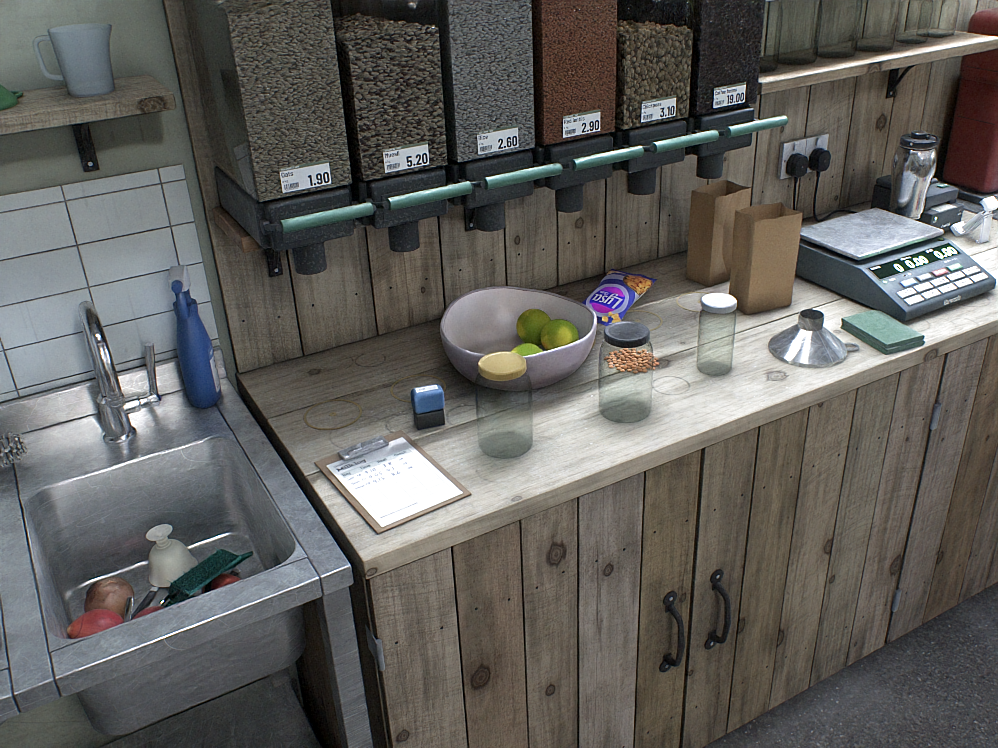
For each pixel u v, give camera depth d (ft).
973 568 7.318
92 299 5.167
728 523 5.466
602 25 4.999
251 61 4.176
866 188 7.929
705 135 5.288
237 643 4.230
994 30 7.320
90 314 4.491
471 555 4.520
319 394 5.479
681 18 5.453
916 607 7.096
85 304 4.560
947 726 6.798
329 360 5.849
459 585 4.561
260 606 3.976
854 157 7.699
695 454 5.059
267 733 6.338
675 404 5.223
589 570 5.006
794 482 5.629
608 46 5.070
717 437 5.050
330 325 5.901
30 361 5.134
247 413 5.320
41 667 3.675
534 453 4.852
